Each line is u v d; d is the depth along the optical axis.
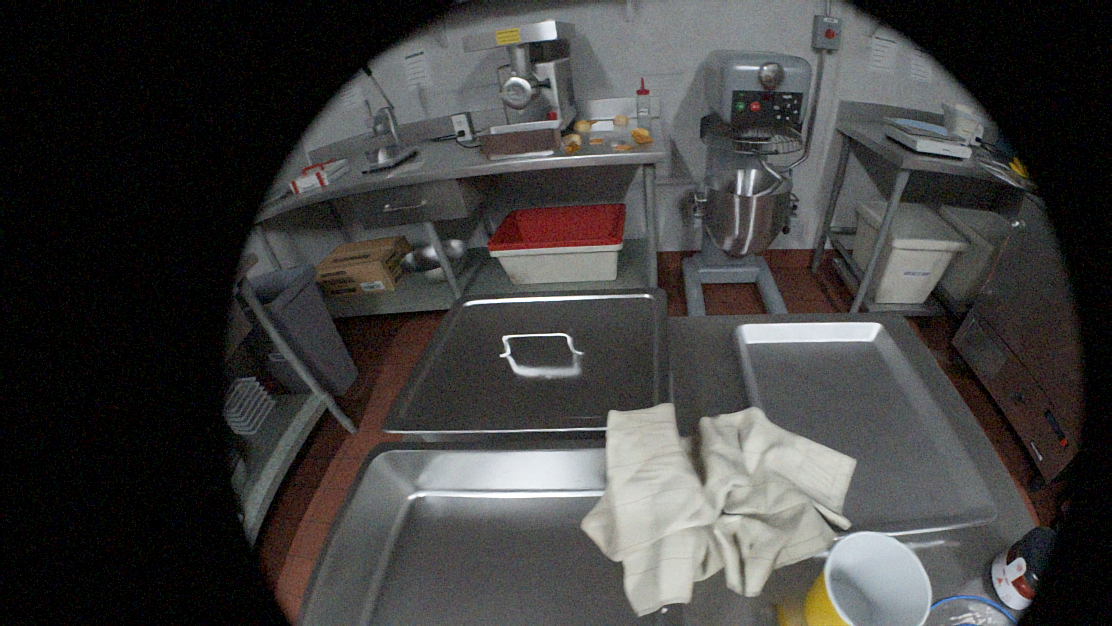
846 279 2.110
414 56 1.546
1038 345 1.184
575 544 0.365
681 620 0.261
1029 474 1.339
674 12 1.498
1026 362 1.247
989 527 0.353
